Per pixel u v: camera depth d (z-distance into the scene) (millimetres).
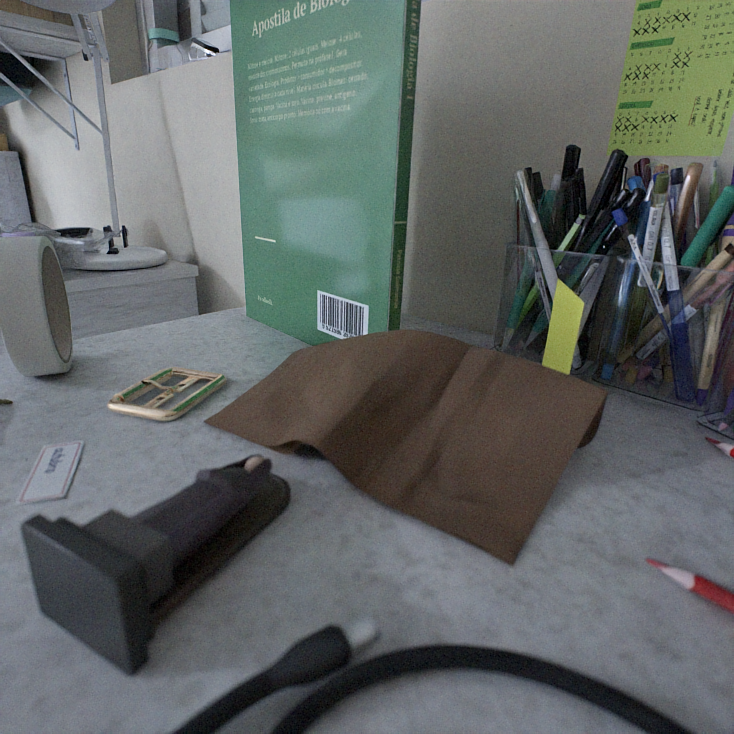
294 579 164
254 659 136
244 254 450
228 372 338
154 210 857
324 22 302
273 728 113
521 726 121
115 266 672
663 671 136
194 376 321
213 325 444
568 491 218
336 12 292
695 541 189
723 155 308
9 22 730
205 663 134
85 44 674
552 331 326
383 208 300
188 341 398
